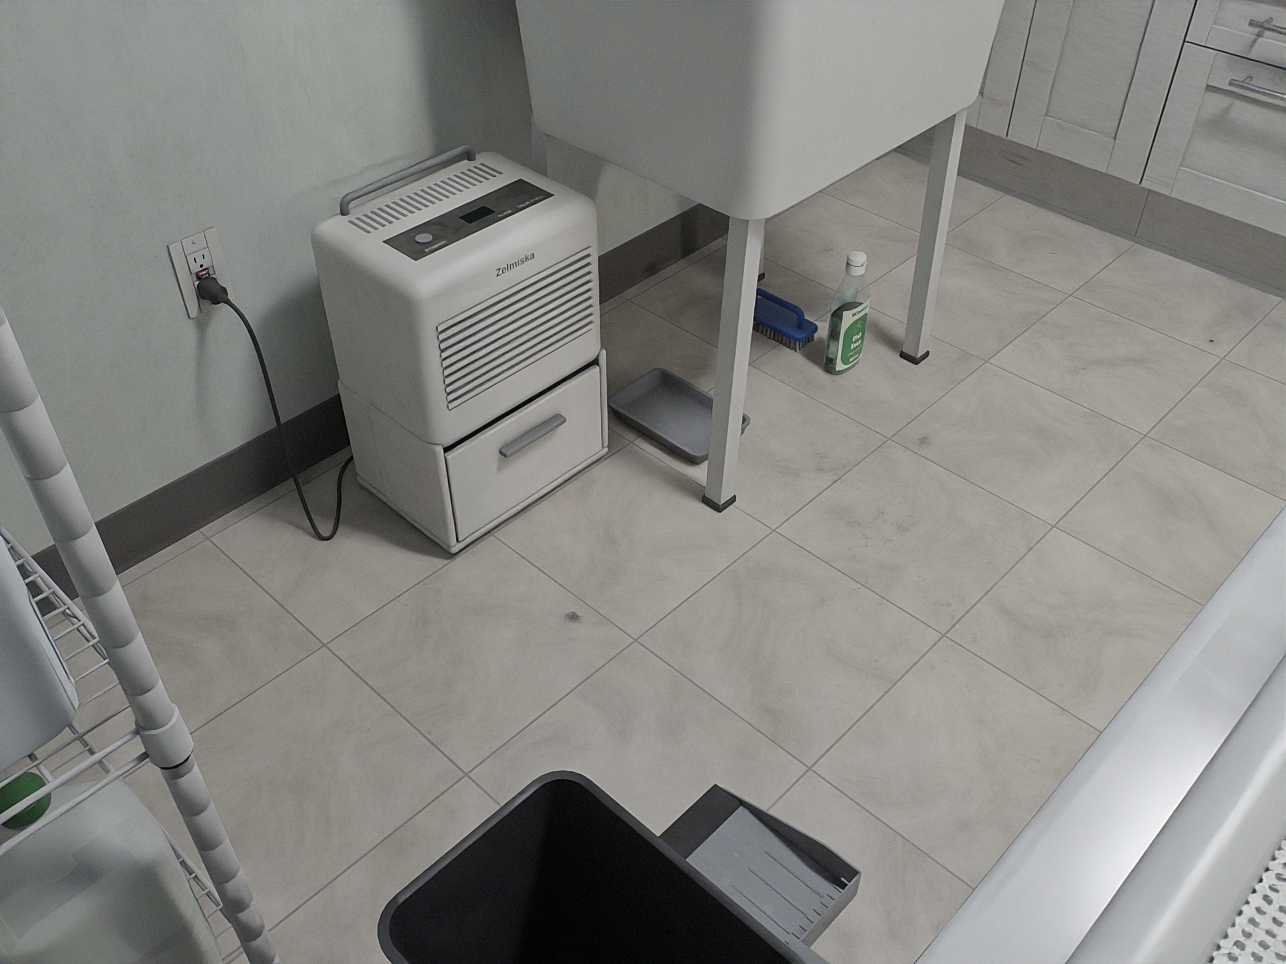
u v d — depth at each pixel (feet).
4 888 3.034
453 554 5.795
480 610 5.518
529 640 5.381
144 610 5.519
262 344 5.712
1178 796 1.042
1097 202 8.092
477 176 5.440
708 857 4.543
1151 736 1.090
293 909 4.398
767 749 4.933
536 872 3.541
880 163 8.910
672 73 4.761
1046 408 6.663
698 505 6.060
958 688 5.173
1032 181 8.362
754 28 4.355
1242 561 1.273
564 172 6.694
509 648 5.345
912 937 4.315
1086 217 8.204
